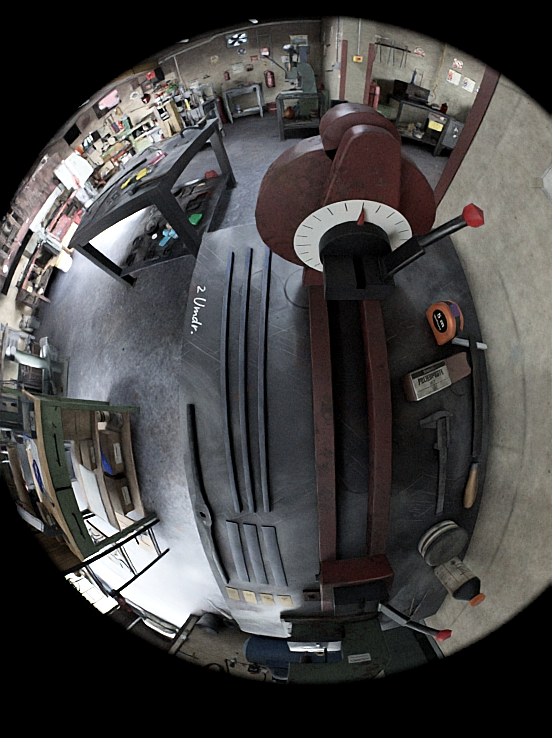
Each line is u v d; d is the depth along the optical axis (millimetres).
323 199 179
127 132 1276
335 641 121
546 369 198
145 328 1310
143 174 627
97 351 1283
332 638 134
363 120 105
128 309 1354
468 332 375
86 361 1265
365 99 1014
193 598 738
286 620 203
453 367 325
